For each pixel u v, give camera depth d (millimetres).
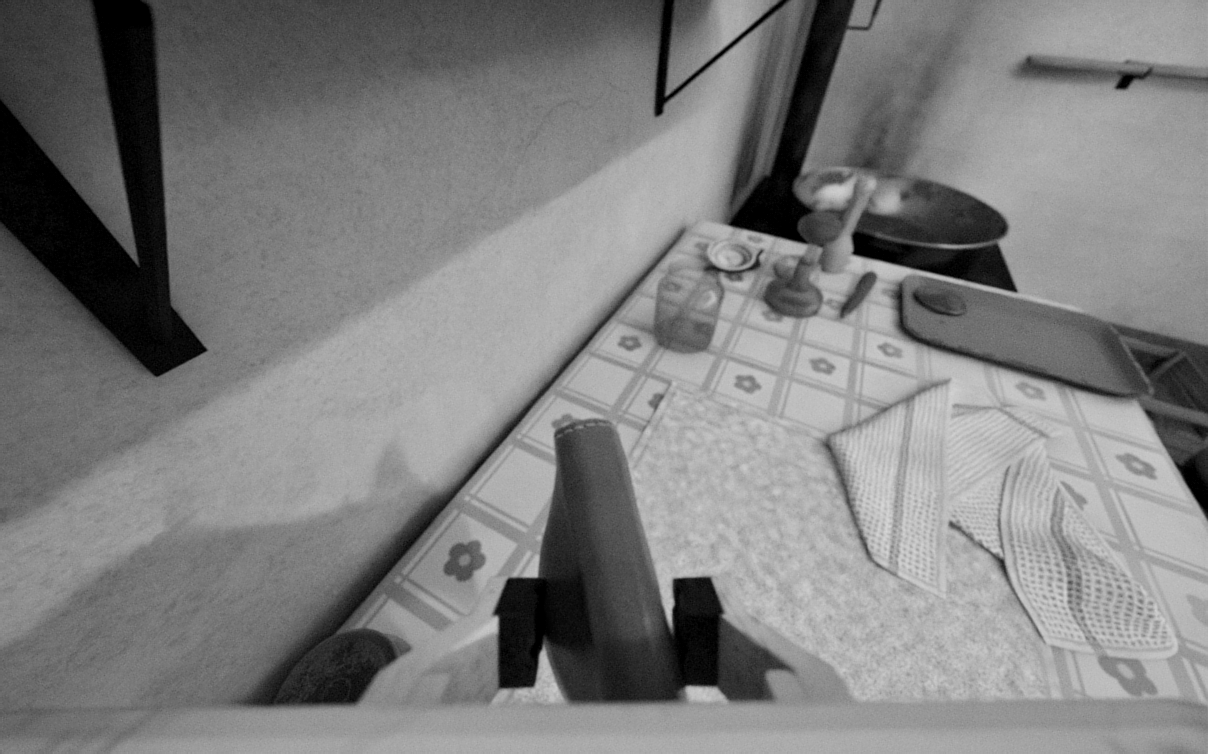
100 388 205
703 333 696
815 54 1440
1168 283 1556
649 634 90
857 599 397
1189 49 1238
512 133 403
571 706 63
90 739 56
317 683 251
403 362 374
